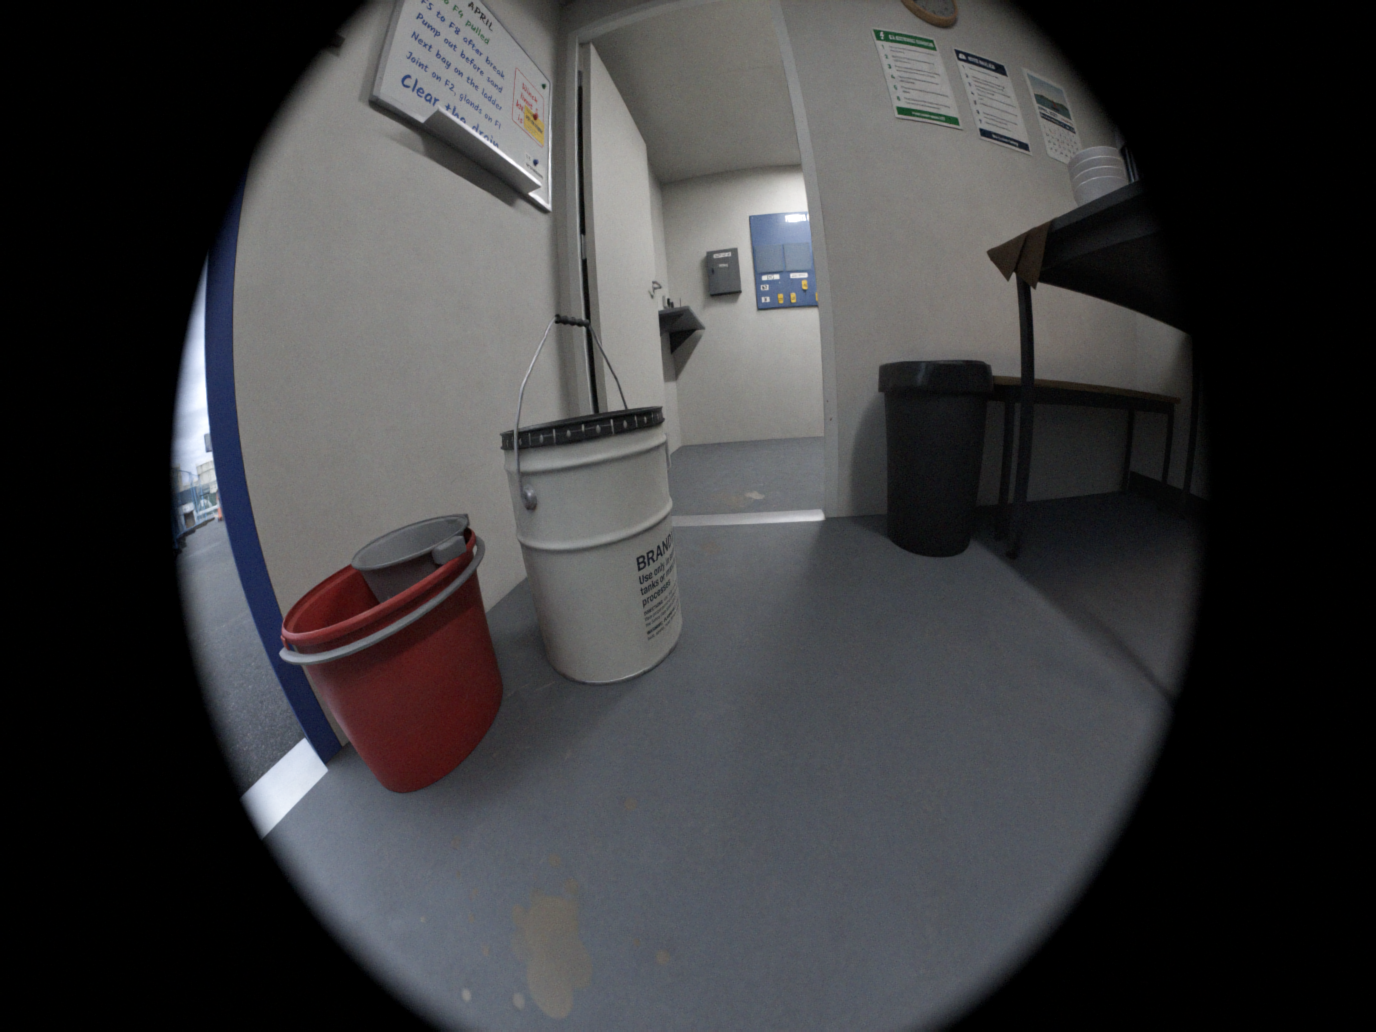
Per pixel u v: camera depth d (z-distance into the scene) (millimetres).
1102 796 140
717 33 1152
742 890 243
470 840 271
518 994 129
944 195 829
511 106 730
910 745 354
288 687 255
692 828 317
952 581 676
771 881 247
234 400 197
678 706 506
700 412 3173
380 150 373
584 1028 114
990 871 166
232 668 341
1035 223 737
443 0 330
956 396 674
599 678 555
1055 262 406
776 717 460
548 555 510
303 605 284
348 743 339
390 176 420
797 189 2530
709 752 419
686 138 2108
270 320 243
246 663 385
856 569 824
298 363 310
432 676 352
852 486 1141
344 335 398
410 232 512
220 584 754
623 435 508
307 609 286
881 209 904
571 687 553
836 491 1157
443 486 675
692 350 3059
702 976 166
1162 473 542
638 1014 132
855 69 769
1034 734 275
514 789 355
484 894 215
